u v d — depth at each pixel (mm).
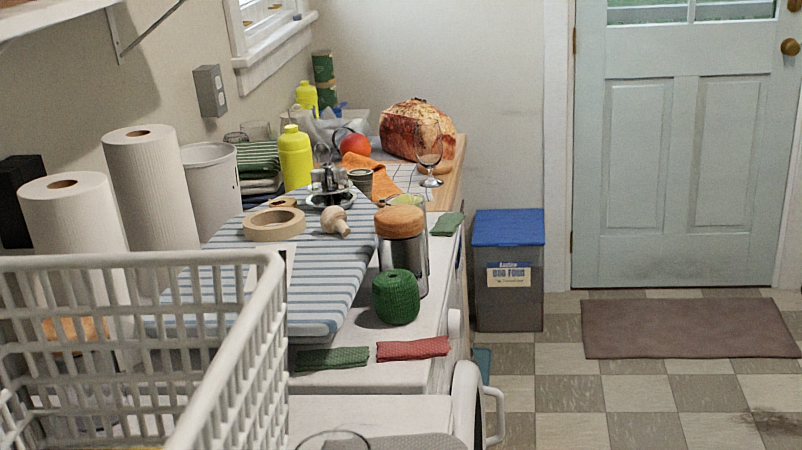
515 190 3285
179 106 1900
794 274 3345
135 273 1582
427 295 1432
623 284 3447
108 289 998
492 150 3214
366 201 1619
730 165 3178
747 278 3390
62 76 1426
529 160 3221
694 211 3283
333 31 3044
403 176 2033
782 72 2991
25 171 1237
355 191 1675
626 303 3327
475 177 3272
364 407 1140
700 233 3324
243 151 1942
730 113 3084
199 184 1628
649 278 3424
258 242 1467
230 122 2221
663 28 2951
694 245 3339
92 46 1525
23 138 1315
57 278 1177
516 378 2902
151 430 1119
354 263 1362
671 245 3346
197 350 1306
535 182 3262
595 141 3166
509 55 3036
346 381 1202
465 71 3077
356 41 3055
